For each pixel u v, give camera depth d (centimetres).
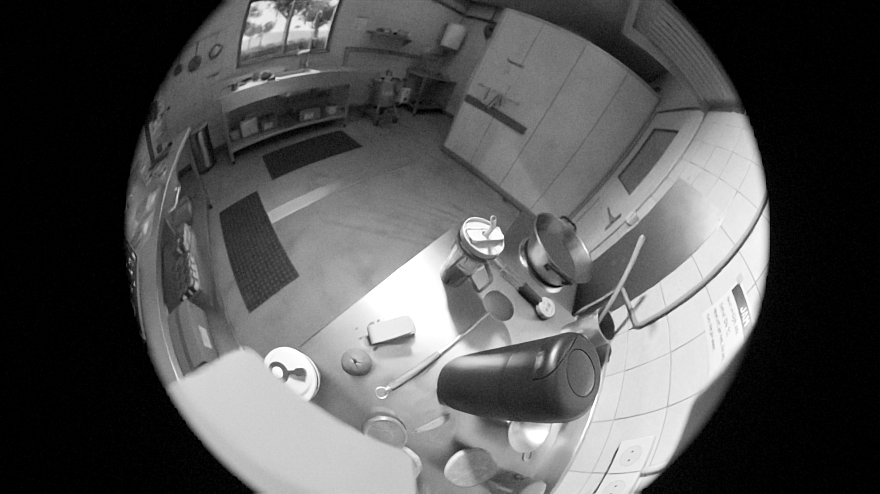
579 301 82.2
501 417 17.1
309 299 103.0
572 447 21.0
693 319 17.3
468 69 324.7
